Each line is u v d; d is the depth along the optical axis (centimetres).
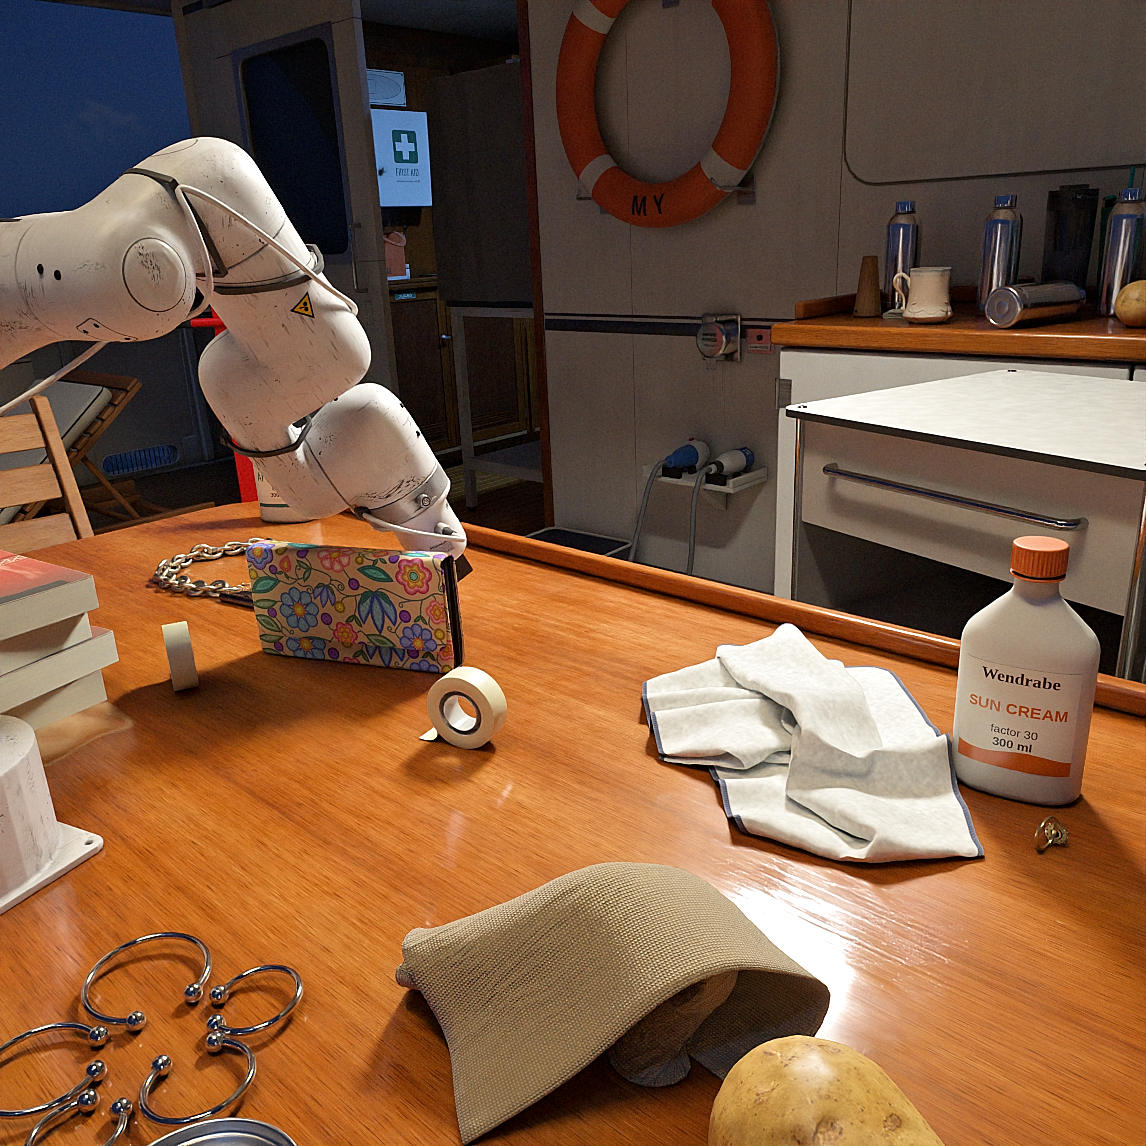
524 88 285.4
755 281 252.1
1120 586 87.6
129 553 118.4
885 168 221.5
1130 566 86.5
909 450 104.4
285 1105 41.3
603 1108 40.5
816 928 50.2
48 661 74.9
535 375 516.6
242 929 52.1
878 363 177.2
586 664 82.2
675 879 44.0
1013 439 94.8
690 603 94.5
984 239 181.5
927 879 53.5
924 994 45.6
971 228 213.1
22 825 55.3
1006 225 178.1
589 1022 40.3
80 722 76.0
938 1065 41.8
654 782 64.2
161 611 98.8
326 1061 43.4
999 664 58.1
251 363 70.1
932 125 212.3
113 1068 43.6
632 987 39.8
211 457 531.8
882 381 177.6
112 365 488.3
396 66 469.4
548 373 310.3
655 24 251.7
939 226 217.5
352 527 124.9
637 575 98.3
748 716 67.7
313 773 67.2
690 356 271.9
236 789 65.6
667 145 258.8
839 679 71.9
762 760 63.8
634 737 70.0
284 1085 42.3
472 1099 40.5
